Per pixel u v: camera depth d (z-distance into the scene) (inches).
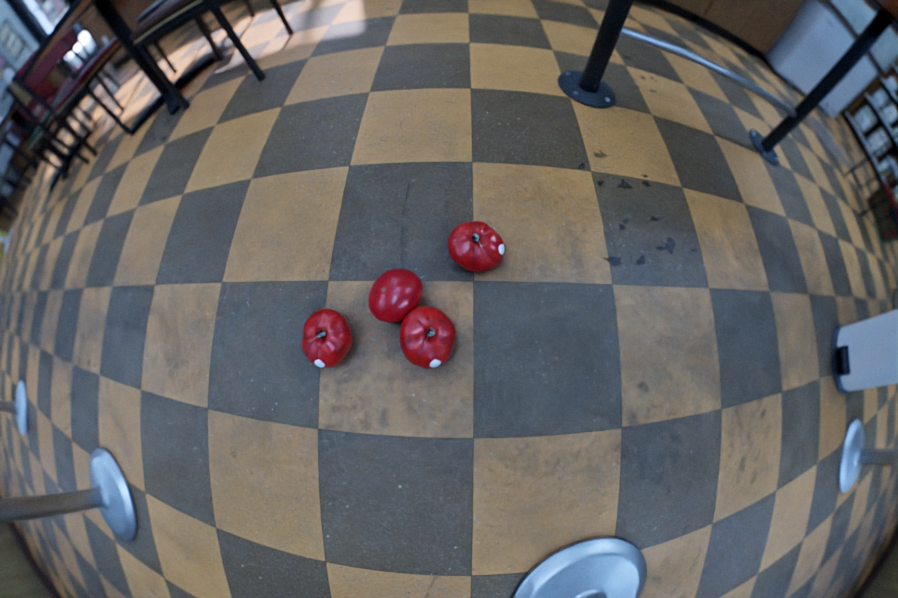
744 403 21.46
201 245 25.01
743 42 43.11
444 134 28.22
